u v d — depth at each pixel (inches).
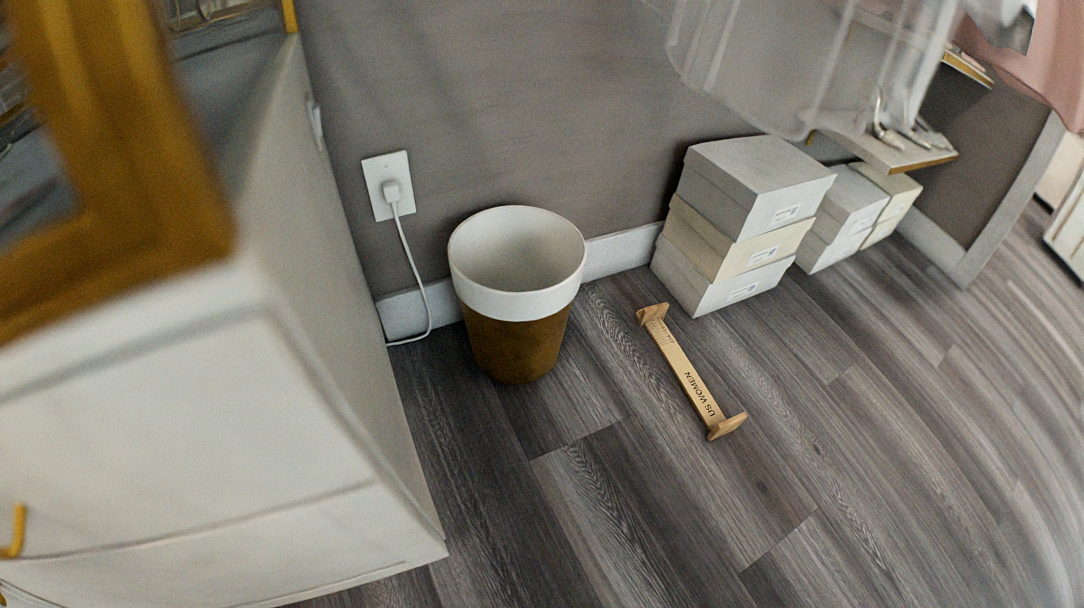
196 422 5.57
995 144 32.84
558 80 24.03
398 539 13.87
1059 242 53.00
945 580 18.30
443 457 26.78
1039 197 82.79
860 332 36.27
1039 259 53.99
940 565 19.27
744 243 30.46
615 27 22.73
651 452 27.64
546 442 28.00
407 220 26.66
